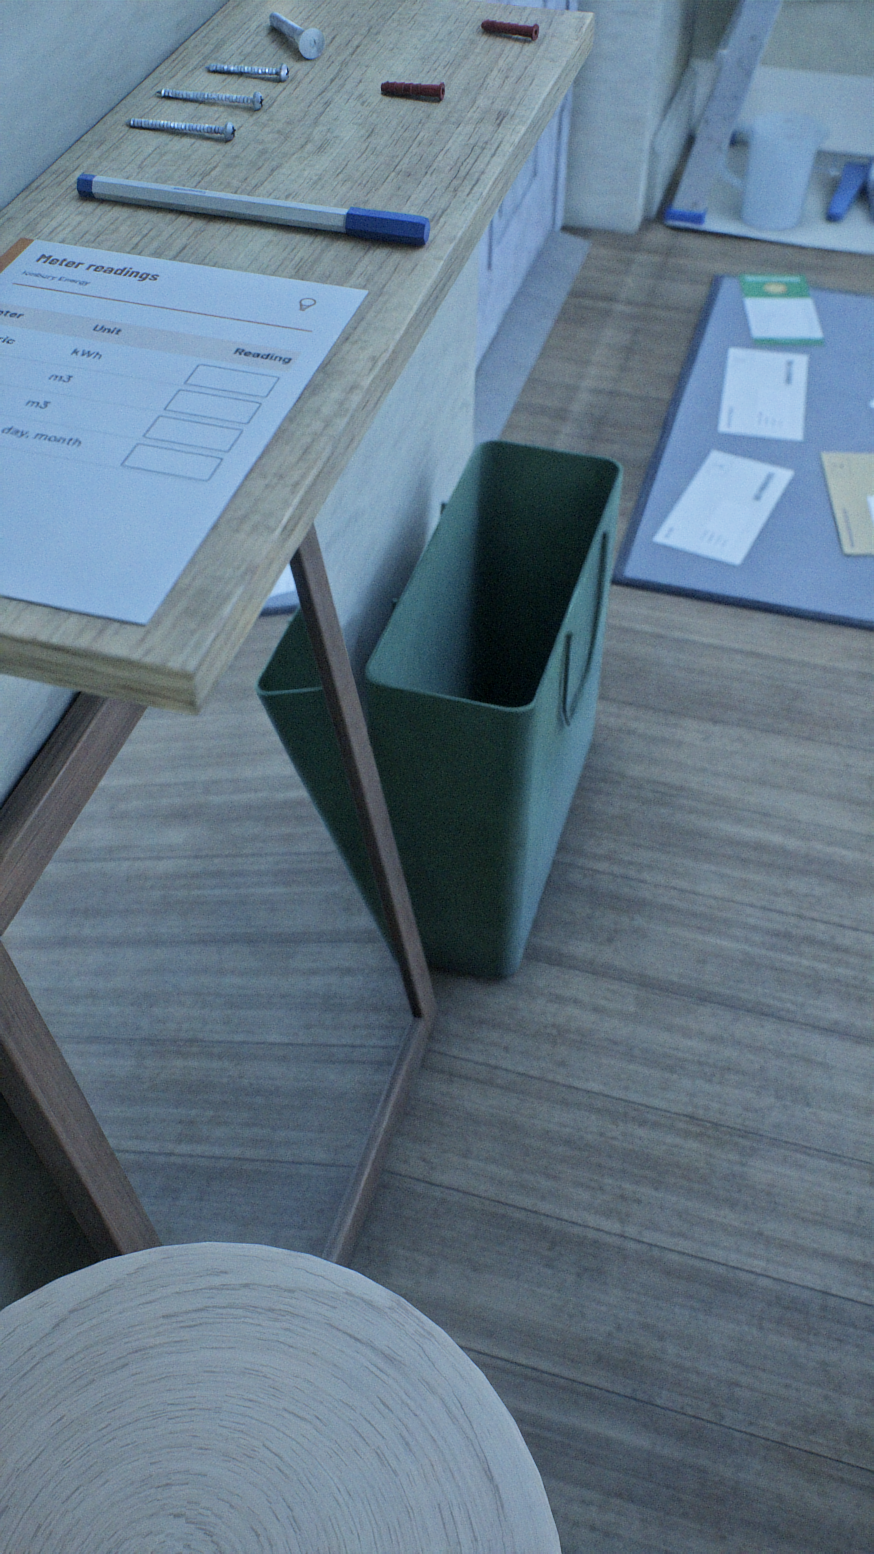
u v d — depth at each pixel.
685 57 2.578
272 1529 0.640
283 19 0.767
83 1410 0.674
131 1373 0.686
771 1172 1.260
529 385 2.125
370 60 0.749
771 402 2.078
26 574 0.461
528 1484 0.652
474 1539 0.637
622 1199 1.242
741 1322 1.170
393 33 0.774
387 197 0.644
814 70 2.596
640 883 1.481
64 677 0.449
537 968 1.408
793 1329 1.166
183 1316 0.704
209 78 0.733
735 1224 1.227
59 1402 0.677
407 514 1.401
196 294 0.583
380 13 0.793
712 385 2.113
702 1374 1.142
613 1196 1.244
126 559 0.467
